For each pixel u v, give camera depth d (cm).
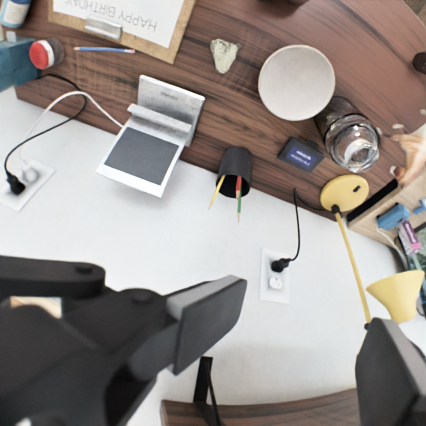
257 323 32.0
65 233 27.0
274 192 54.7
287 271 41.7
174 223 38.4
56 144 35.9
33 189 27.3
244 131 41.4
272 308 35.1
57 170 32.6
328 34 24.6
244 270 38.3
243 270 38.2
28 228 23.7
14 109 34.5
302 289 40.6
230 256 39.1
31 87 33.8
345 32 23.7
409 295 22.8
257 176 50.9
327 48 26.3
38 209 26.4
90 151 39.4
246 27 25.8
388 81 27.7
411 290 22.9
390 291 24.7
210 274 34.9
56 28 24.0
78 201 31.5
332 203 52.1
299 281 41.8
